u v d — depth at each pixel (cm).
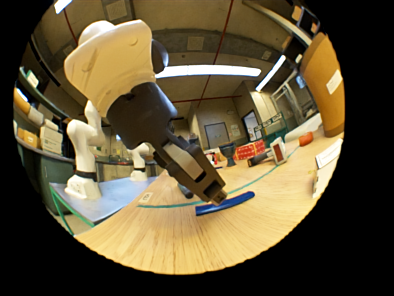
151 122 8.5
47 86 133.6
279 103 337.9
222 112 452.4
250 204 8.6
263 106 324.4
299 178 5.5
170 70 230.4
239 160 56.1
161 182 39.3
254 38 197.0
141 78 10.4
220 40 176.9
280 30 139.5
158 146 8.0
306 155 9.4
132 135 8.2
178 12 146.5
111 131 621.1
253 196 10.1
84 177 25.4
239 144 383.5
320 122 21.1
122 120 8.2
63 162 59.2
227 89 432.6
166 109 9.8
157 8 131.8
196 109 455.5
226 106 467.9
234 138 396.4
